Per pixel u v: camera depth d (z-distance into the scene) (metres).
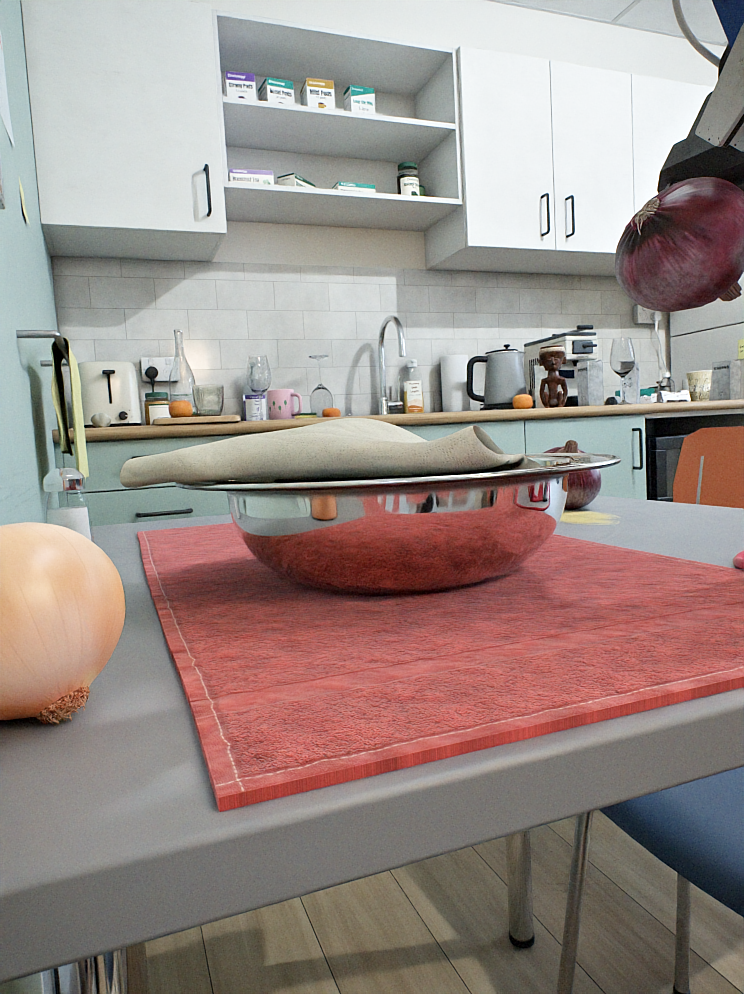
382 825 0.192
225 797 0.186
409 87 2.455
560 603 0.369
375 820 0.192
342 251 2.472
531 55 2.697
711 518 0.680
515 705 0.236
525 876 1.099
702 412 2.380
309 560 0.383
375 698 0.250
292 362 2.423
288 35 2.100
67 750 0.230
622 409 2.210
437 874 1.304
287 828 0.183
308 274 2.425
